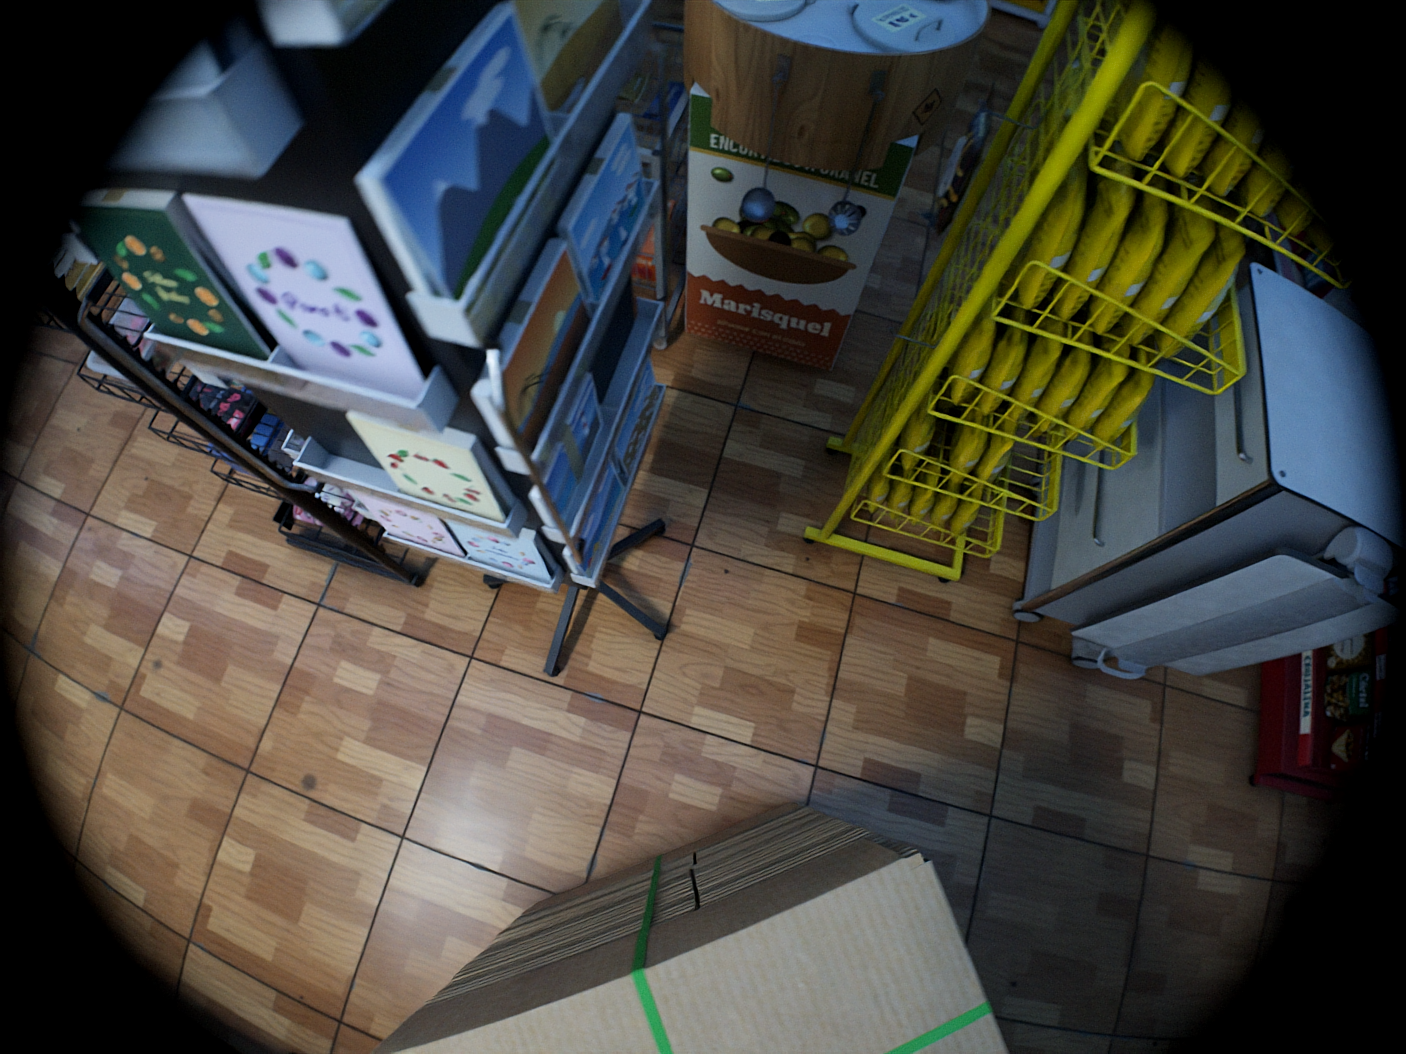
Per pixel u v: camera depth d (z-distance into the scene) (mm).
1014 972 1333
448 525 781
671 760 1474
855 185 1244
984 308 833
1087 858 1419
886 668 1560
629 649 1556
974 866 1411
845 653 1569
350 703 1489
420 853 1386
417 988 1289
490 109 317
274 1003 1254
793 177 1271
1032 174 756
